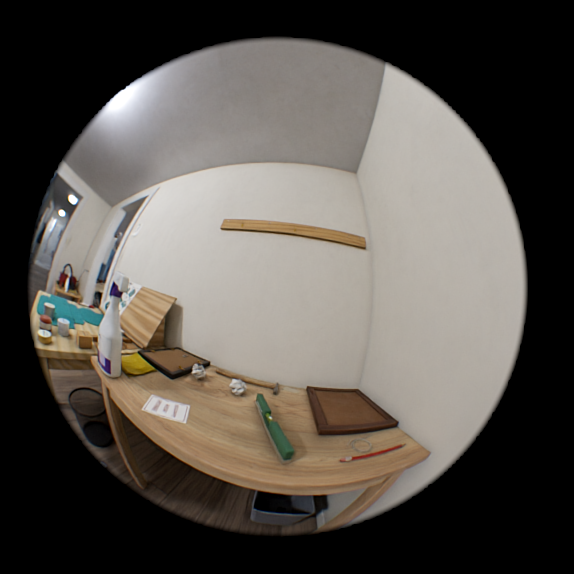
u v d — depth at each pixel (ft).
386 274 1.657
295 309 2.045
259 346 1.941
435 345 0.648
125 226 7.101
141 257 2.652
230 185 2.955
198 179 3.275
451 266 0.590
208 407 0.842
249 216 2.577
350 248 2.236
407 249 1.210
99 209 3.667
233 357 1.919
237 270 2.280
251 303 2.118
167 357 1.372
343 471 0.308
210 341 2.004
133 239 2.932
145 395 0.604
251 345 1.952
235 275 2.260
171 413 0.582
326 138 2.134
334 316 1.969
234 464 0.356
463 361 0.329
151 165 2.804
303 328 1.963
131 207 4.078
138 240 2.867
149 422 0.393
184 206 2.937
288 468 0.376
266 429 0.726
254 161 3.161
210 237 2.525
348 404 1.147
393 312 1.378
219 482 0.826
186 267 2.396
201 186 3.116
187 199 3.015
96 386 1.208
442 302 0.669
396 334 1.227
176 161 2.930
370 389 1.341
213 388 1.189
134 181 3.290
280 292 2.128
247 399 1.161
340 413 0.972
